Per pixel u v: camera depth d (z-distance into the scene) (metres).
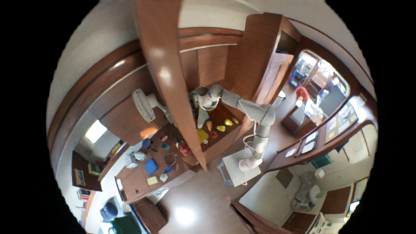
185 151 0.747
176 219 1.068
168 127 1.219
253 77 0.680
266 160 1.718
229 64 0.801
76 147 0.244
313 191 0.829
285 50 0.756
